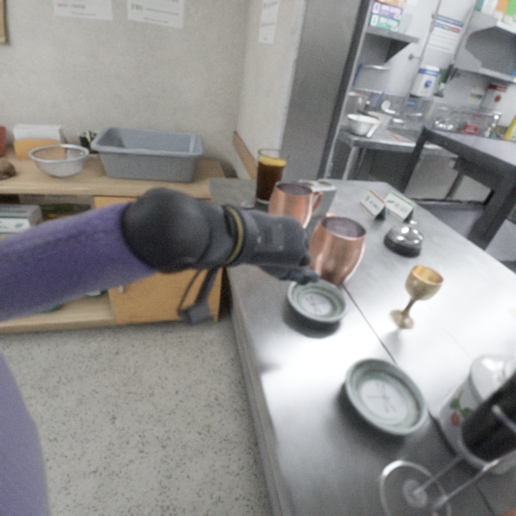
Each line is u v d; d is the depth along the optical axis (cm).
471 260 68.9
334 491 27.7
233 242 28.2
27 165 113.1
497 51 224.4
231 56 128.8
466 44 216.4
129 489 96.1
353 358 41.0
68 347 135.6
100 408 116.0
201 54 125.8
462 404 31.3
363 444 31.7
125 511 91.0
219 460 107.4
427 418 35.1
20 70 113.7
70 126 129.5
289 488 27.5
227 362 141.4
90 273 22.2
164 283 134.9
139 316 142.7
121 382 125.9
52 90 120.4
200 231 23.8
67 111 126.0
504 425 18.1
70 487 93.5
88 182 108.3
